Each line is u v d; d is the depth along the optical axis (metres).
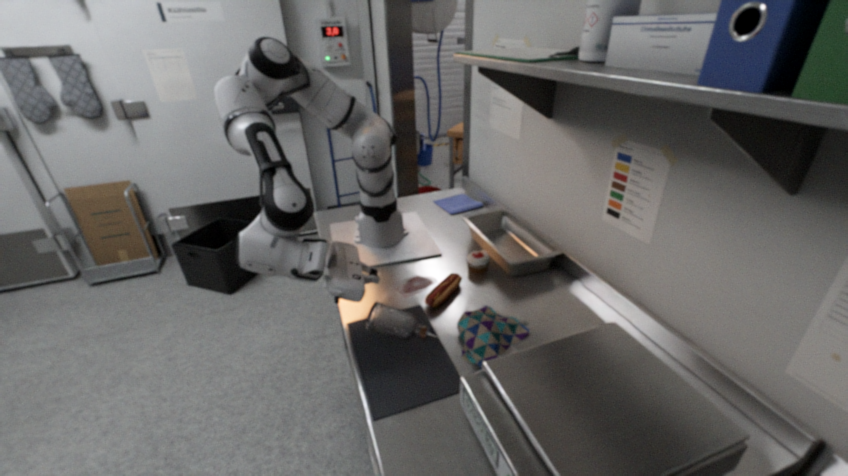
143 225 2.781
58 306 2.505
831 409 0.616
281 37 2.552
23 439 1.691
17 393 1.908
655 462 0.540
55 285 2.716
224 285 2.512
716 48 0.418
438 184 4.165
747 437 0.571
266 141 0.841
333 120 1.085
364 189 1.189
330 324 2.264
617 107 0.893
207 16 2.378
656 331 0.859
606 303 0.992
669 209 0.816
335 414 1.740
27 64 2.241
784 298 0.647
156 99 2.474
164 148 2.605
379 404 0.748
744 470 0.624
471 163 1.673
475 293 1.046
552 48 1.061
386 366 0.831
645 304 0.922
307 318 2.318
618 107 0.890
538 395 0.640
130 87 2.405
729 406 0.724
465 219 1.293
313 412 1.752
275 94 1.005
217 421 1.730
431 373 0.810
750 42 0.388
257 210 2.988
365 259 1.200
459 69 5.517
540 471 0.554
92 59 2.362
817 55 0.343
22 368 2.050
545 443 0.568
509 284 1.076
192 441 1.651
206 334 2.226
